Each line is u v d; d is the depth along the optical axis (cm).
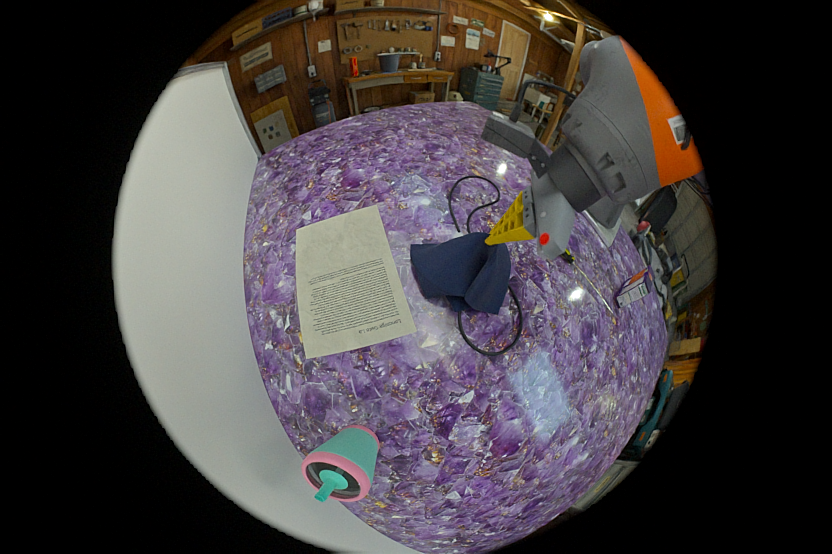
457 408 23.9
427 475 17.0
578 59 59.4
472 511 9.9
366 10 72.2
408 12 92.0
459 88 249.3
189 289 14.1
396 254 36.7
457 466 17.9
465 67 210.2
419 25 118.1
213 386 10.8
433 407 24.0
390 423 22.5
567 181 11.0
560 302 32.2
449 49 170.7
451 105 82.5
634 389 16.7
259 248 36.8
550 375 25.3
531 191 17.8
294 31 62.8
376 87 206.1
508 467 16.3
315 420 21.3
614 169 6.5
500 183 48.4
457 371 27.0
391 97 232.1
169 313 8.0
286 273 34.1
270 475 7.0
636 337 25.1
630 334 26.1
